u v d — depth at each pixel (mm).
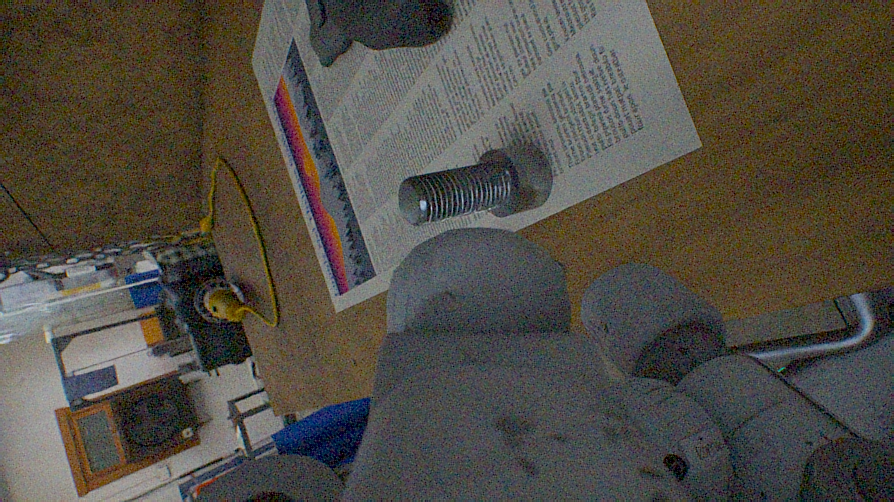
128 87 714
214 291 945
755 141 135
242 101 587
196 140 911
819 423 69
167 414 4825
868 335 179
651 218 168
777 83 127
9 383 4488
